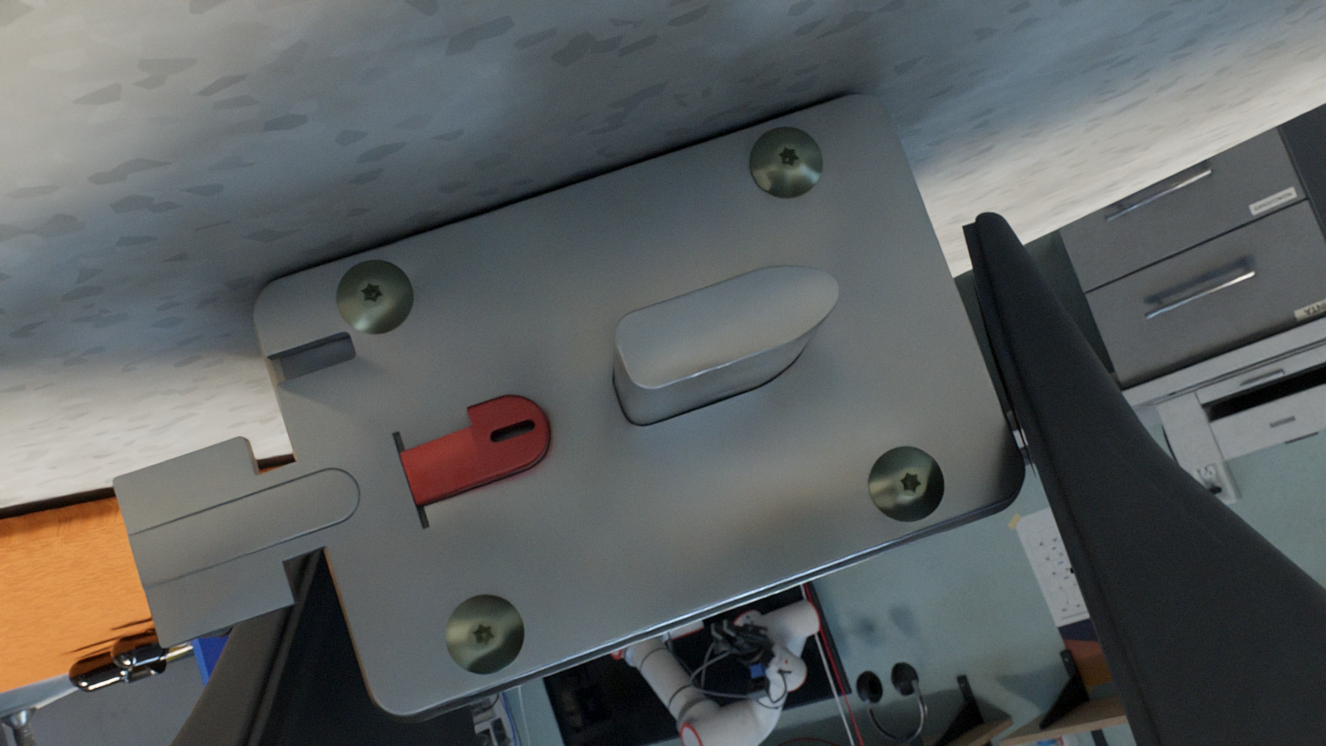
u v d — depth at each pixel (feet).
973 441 0.304
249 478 0.295
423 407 0.299
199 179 0.241
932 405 0.304
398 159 0.263
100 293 0.279
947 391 0.305
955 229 0.540
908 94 0.339
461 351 0.301
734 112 0.305
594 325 0.304
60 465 0.409
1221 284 8.075
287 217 0.273
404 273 0.302
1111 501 0.273
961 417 0.304
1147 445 0.280
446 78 0.235
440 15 0.212
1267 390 9.098
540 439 0.294
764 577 0.297
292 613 0.347
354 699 0.357
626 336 0.253
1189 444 8.983
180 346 0.333
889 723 12.385
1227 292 8.201
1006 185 0.491
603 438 0.300
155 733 17.788
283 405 0.297
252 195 0.256
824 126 0.313
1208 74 0.433
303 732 0.335
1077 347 0.306
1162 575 0.257
